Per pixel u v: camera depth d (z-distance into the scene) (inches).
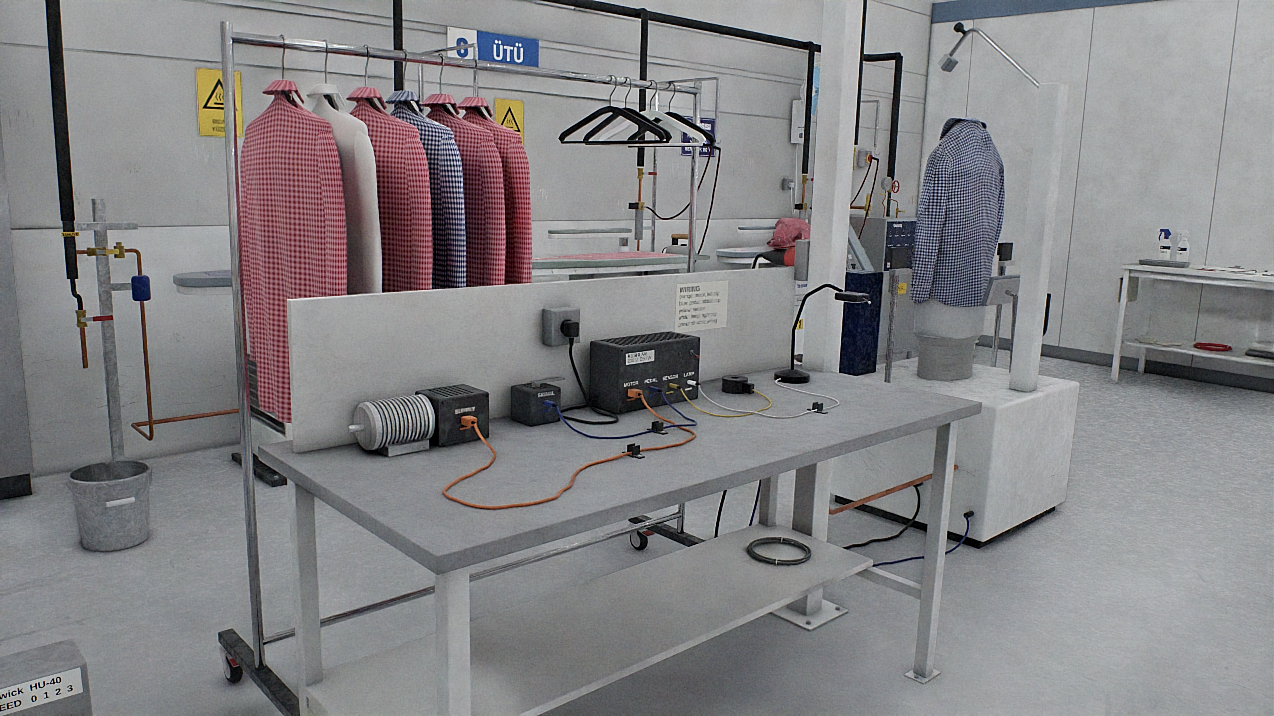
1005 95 297.35
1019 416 134.99
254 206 85.94
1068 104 282.83
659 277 93.18
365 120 85.04
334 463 68.23
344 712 71.35
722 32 234.78
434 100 89.50
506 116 205.96
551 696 74.63
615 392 84.68
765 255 112.45
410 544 54.42
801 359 110.20
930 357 146.25
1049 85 131.86
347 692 74.16
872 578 102.87
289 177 79.03
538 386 81.10
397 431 70.27
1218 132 253.12
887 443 144.08
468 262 89.40
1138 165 269.74
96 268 140.66
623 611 89.88
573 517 58.86
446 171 82.72
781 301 106.94
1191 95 257.12
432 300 76.15
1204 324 261.13
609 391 85.30
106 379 143.33
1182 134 260.00
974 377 149.74
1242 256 252.10
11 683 49.58
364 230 78.31
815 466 108.93
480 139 86.13
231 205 78.84
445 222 84.21
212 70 163.10
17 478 143.96
